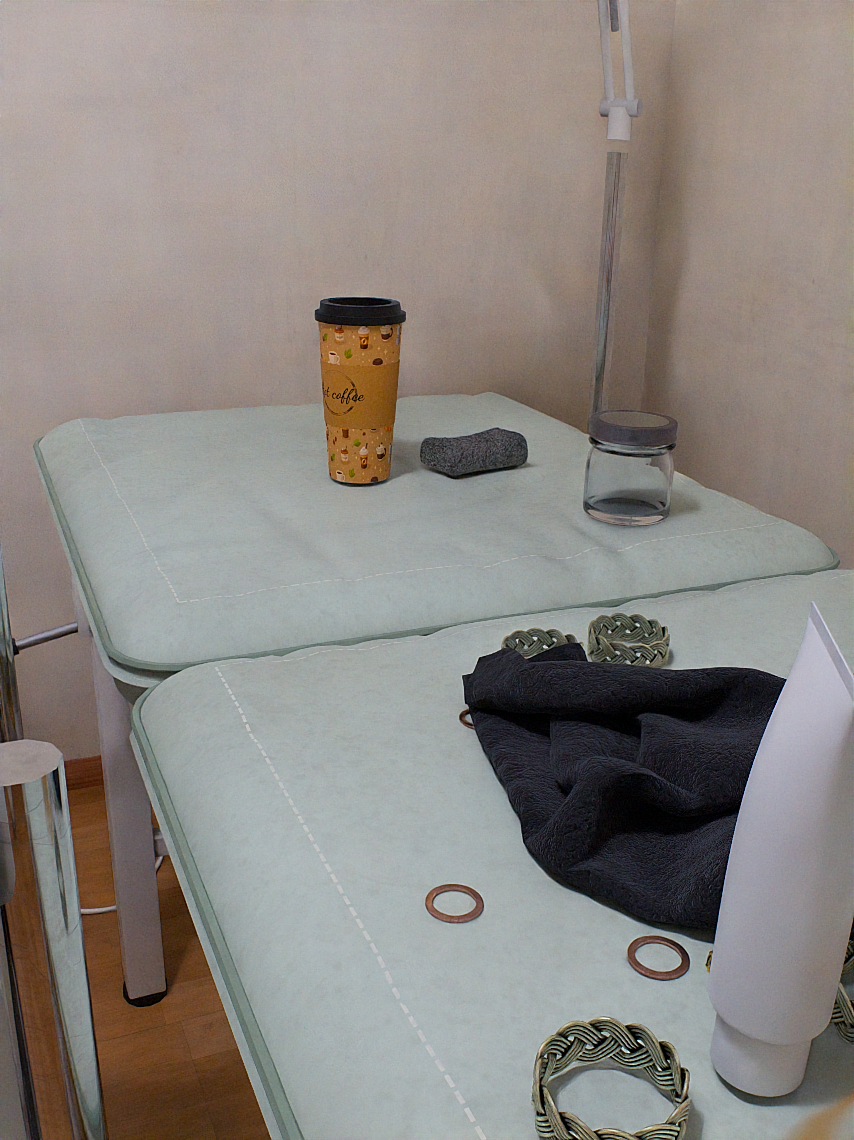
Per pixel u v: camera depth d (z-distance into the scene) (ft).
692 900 1.413
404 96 5.285
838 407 4.977
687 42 5.626
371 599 2.575
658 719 1.747
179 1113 3.826
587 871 1.494
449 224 5.597
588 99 5.661
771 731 1.089
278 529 2.967
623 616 2.286
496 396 4.627
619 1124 1.148
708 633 2.370
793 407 5.250
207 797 1.793
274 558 2.738
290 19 4.961
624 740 1.795
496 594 2.674
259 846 1.638
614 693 1.774
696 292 5.826
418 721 1.965
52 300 4.971
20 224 4.810
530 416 4.283
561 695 1.801
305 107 5.121
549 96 5.573
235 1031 1.429
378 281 5.551
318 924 1.460
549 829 1.539
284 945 1.449
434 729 1.939
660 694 1.762
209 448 3.727
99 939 4.675
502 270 5.798
